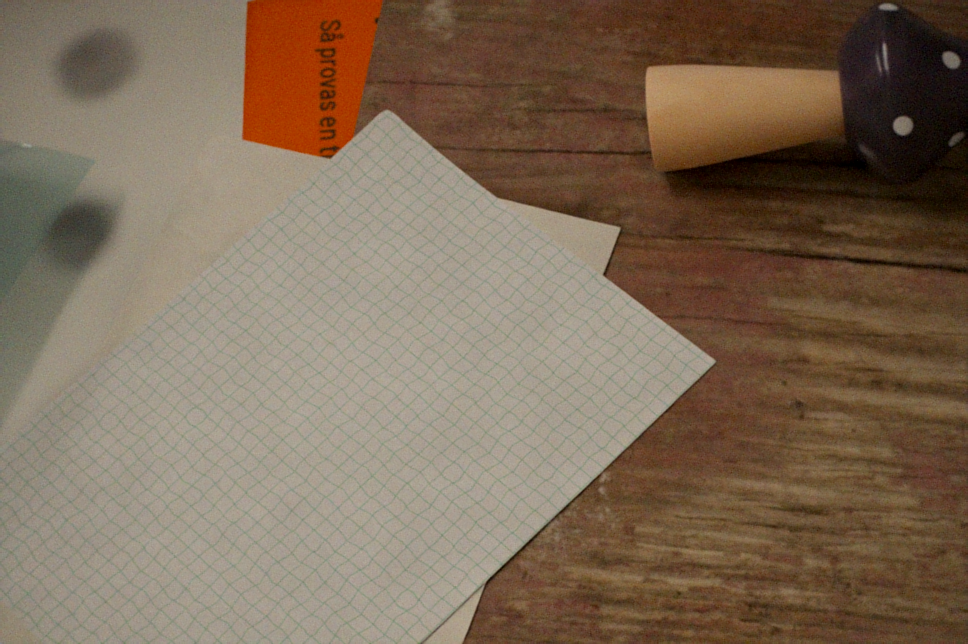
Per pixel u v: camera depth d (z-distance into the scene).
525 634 0.613
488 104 0.716
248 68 0.733
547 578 0.622
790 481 0.634
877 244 0.678
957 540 0.621
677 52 0.724
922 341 0.657
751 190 0.691
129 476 0.648
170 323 0.677
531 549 0.627
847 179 0.692
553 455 0.642
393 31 0.736
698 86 0.669
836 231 0.681
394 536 0.631
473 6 0.740
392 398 0.656
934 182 0.689
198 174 0.709
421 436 0.648
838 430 0.642
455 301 0.673
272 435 0.651
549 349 0.662
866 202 0.686
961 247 0.675
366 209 0.694
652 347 0.661
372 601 0.620
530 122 0.711
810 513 0.628
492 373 0.659
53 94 0.733
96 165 0.715
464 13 0.739
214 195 0.703
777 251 0.678
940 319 0.661
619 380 0.655
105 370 0.668
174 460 0.650
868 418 0.644
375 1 0.746
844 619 0.610
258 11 0.747
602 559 0.624
